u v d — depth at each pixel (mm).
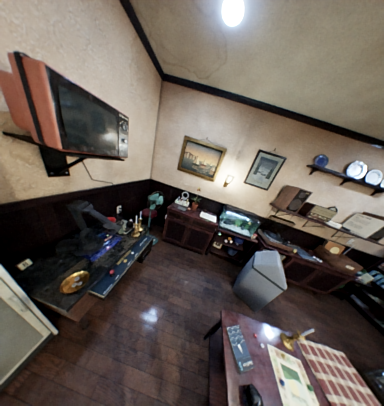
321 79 830
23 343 576
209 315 1148
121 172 1249
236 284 1441
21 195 587
